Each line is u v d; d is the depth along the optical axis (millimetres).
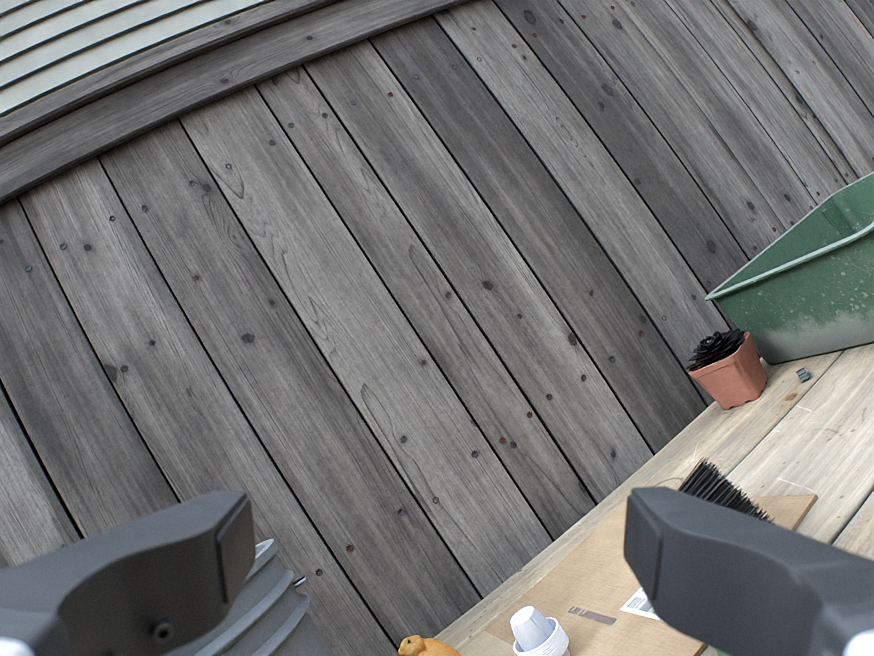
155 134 843
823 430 558
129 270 785
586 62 1068
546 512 836
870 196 917
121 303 772
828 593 71
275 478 764
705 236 1029
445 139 954
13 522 673
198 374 774
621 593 522
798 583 78
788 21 1273
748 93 1160
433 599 771
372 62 960
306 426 791
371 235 881
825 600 70
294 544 748
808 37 1278
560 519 838
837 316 680
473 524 807
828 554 83
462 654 598
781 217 1091
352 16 955
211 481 744
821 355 743
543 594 621
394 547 777
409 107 953
